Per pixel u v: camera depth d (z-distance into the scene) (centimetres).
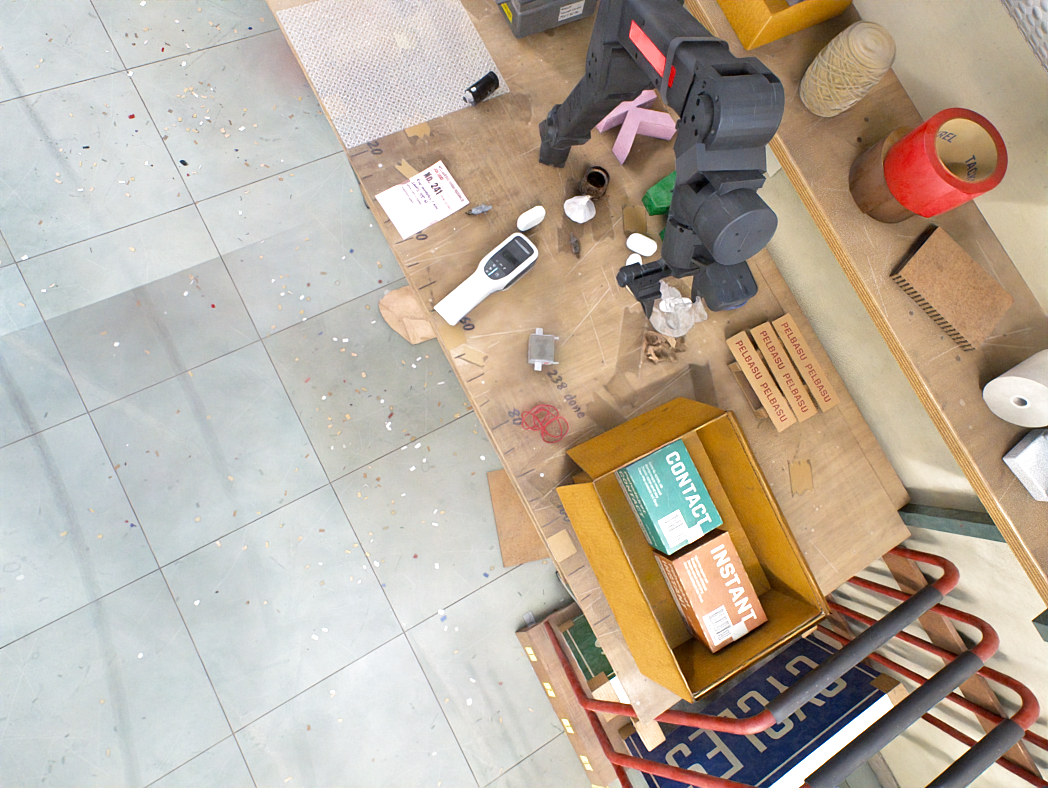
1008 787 109.8
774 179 89.6
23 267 148.6
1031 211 58.8
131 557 140.7
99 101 159.9
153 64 164.5
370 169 87.0
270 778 137.5
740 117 37.5
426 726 145.4
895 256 58.0
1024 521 54.9
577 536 81.1
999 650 93.9
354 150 87.1
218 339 153.7
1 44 158.0
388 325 162.7
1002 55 54.9
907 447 90.5
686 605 77.1
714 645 74.2
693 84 40.9
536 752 148.9
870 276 57.0
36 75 158.2
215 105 165.5
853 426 94.0
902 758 145.0
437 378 162.5
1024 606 84.6
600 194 91.8
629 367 88.7
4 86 156.1
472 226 88.3
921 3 59.1
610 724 149.0
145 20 166.5
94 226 153.5
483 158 90.8
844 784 162.0
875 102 61.3
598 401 86.7
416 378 161.4
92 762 132.1
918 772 140.7
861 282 57.0
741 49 59.4
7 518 137.8
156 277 153.8
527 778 147.4
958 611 92.9
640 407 87.8
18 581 135.9
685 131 41.0
